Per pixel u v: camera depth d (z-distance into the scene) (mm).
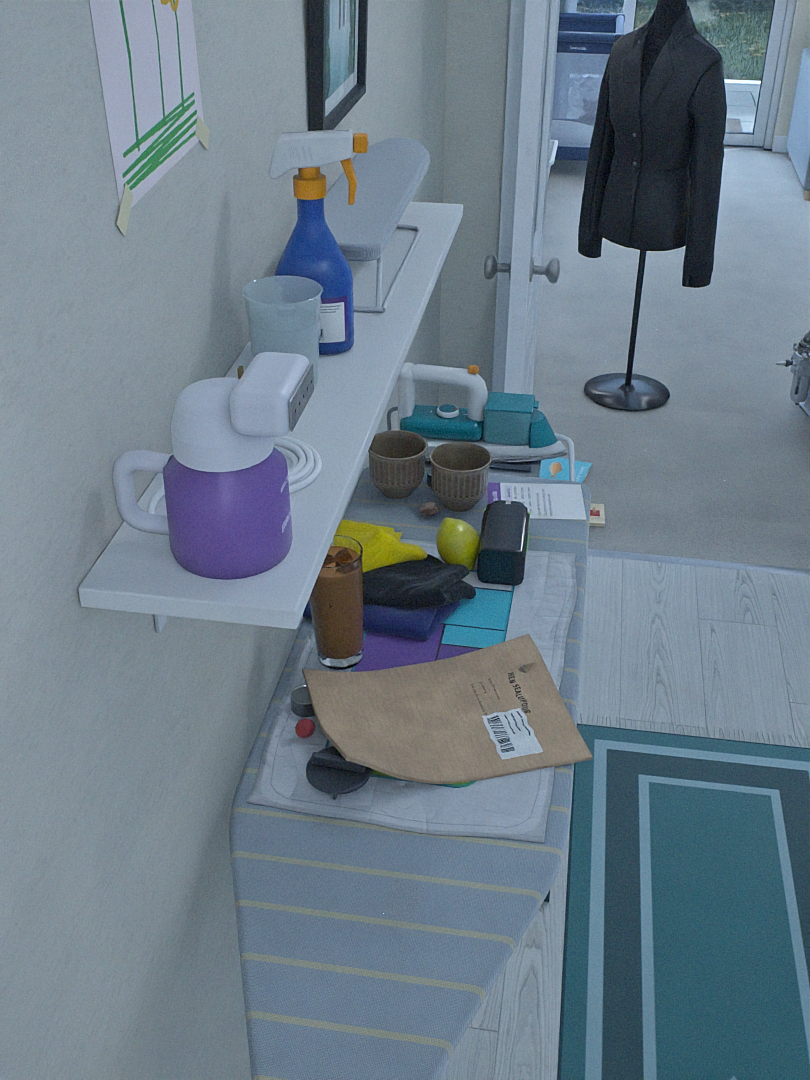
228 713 1337
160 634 1083
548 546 1709
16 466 771
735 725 2686
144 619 1037
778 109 6777
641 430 3906
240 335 1246
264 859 1211
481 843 1230
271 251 1335
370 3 1747
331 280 1197
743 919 2220
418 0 2169
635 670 2851
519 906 1162
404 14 2038
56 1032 927
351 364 1223
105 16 841
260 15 1210
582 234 3940
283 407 814
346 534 1710
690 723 2691
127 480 908
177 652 1136
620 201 3722
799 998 2077
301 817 1260
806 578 3183
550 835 1240
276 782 1302
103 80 848
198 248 1087
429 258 1496
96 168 851
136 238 938
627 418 3979
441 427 1942
